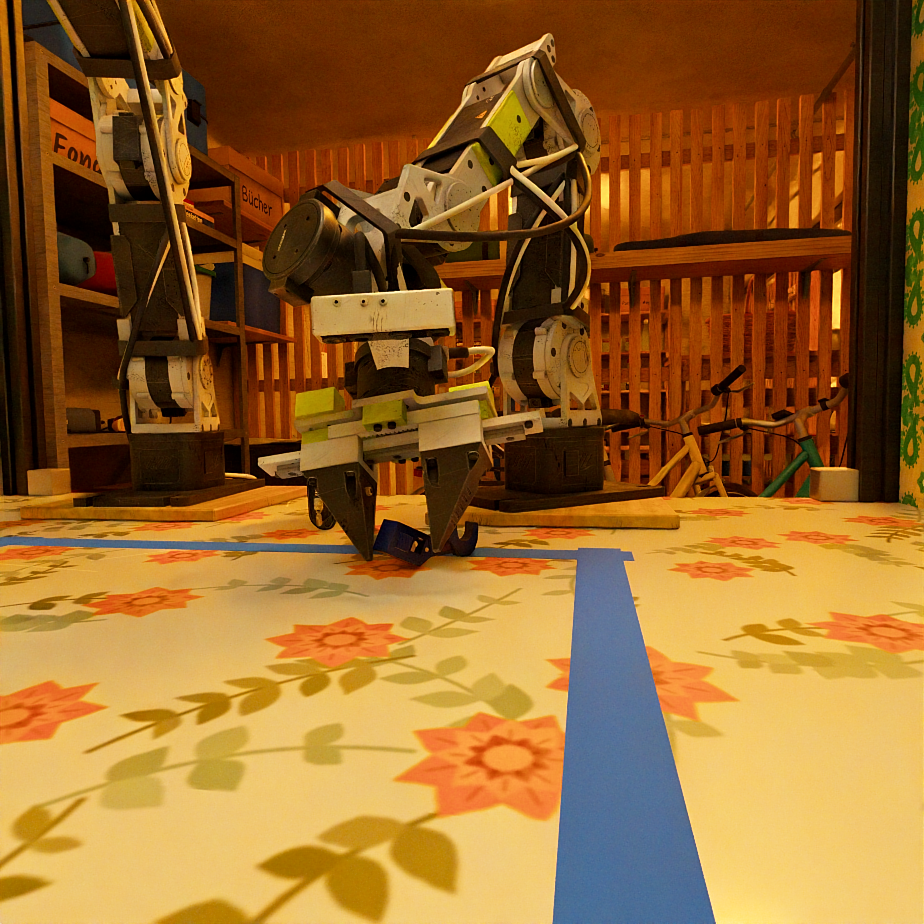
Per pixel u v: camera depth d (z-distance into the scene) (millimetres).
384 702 228
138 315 665
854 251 730
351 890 137
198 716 220
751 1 2057
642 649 275
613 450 2832
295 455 462
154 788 177
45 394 1602
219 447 790
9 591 390
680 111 2687
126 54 632
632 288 2747
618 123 2742
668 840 151
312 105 2691
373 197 481
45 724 216
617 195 2761
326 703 228
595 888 136
